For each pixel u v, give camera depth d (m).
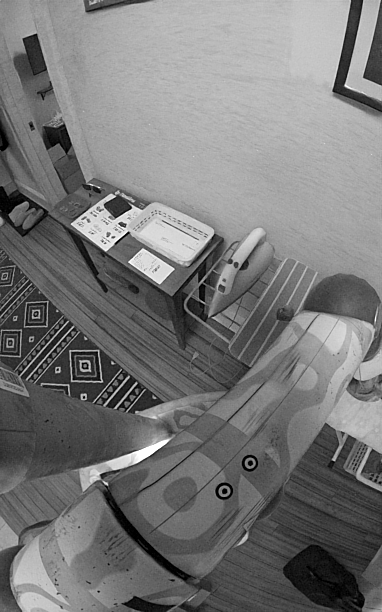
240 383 0.143
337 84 0.353
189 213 1.028
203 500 0.084
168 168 0.896
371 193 0.495
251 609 0.657
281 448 0.104
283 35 0.342
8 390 0.068
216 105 0.582
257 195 0.745
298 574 0.699
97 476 0.465
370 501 0.943
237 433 0.108
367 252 0.618
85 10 0.458
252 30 0.366
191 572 0.063
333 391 0.130
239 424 0.112
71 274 1.871
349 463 1.097
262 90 0.478
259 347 0.622
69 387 1.423
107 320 1.661
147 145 0.862
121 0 0.399
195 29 0.423
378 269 0.627
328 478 1.074
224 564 0.858
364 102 0.345
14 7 1.073
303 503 1.017
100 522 0.072
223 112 0.589
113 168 1.109
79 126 0.986
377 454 0.953
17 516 0.960
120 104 0.764
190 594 0.058
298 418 0.114
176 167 0.867
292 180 0.626
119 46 0.558
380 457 1.000
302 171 0.585
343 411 0.514
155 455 0.111
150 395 1.398
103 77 0.694
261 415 0.115
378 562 0.656
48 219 2.230
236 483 0.090
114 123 0.862
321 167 0.541
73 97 0.857
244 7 0.326
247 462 0.097
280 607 0.639
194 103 0.614
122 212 1.050
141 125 0.796
